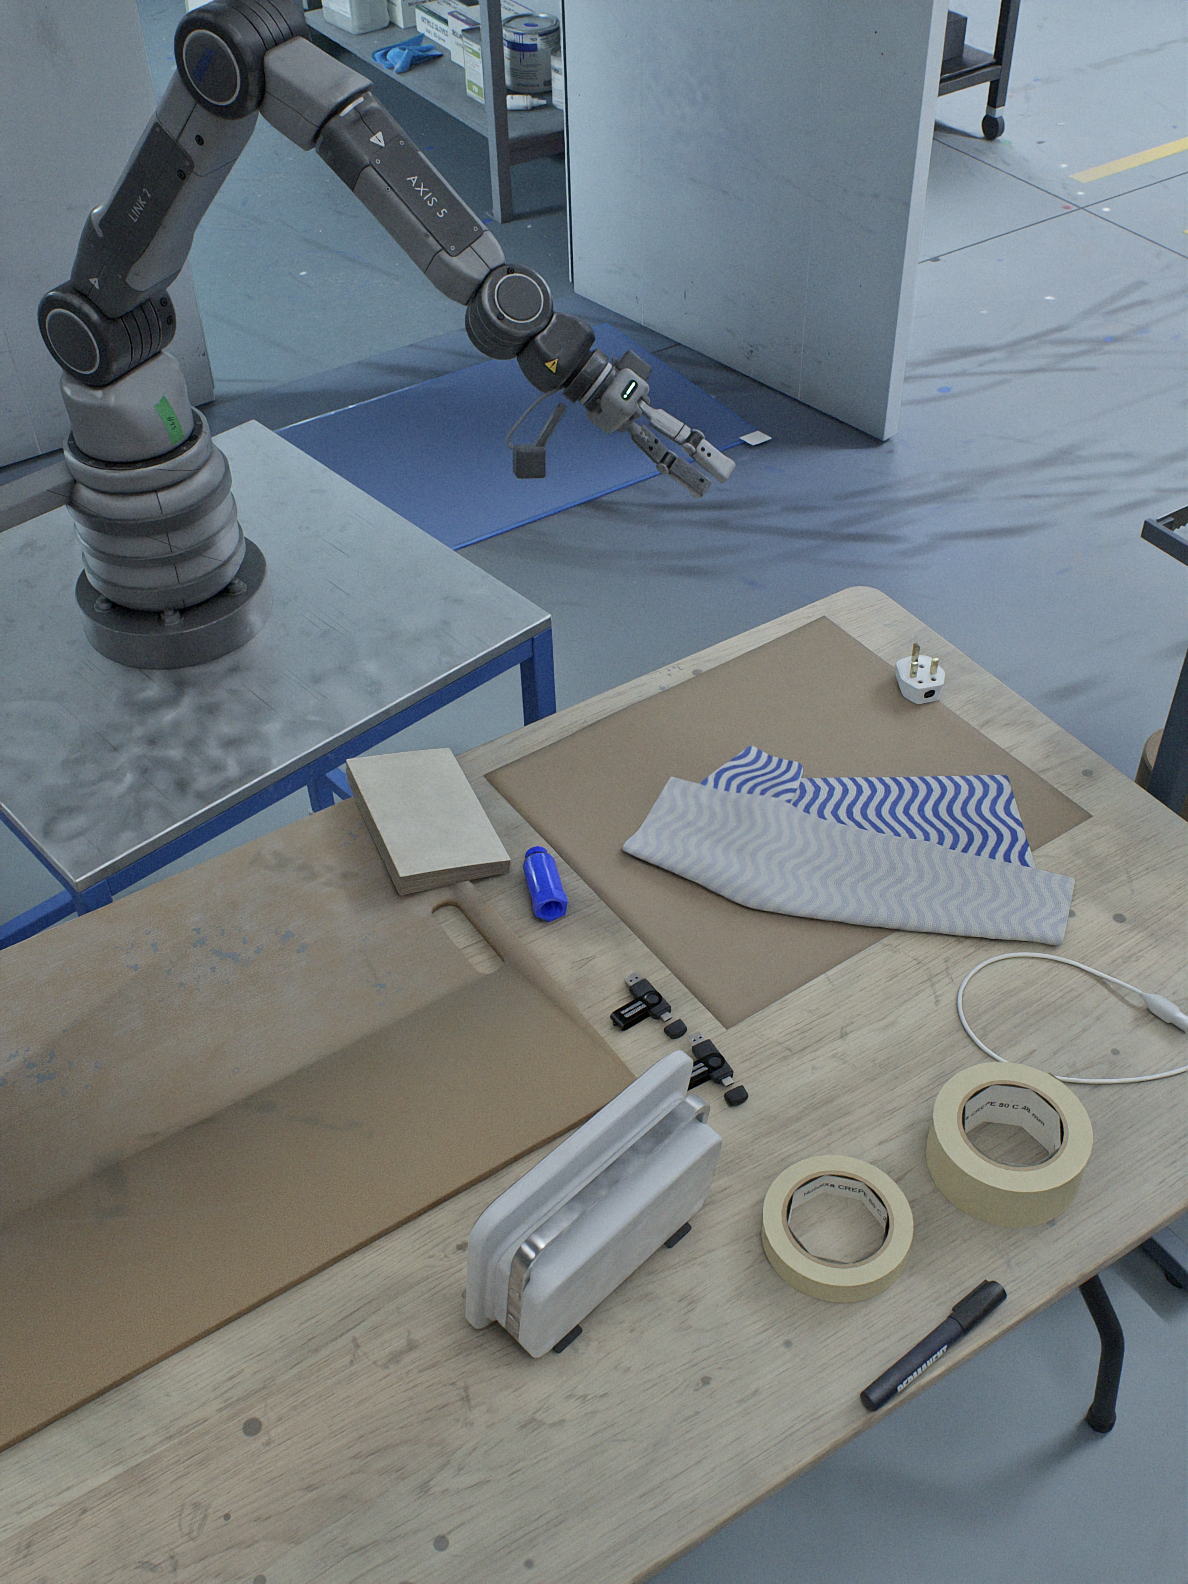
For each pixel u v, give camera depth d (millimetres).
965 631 2941
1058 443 3401
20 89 3004
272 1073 1322
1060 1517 1781
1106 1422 1835
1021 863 1485
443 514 3252
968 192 4333
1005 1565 1745
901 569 3086
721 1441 1097
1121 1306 1963
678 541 3172
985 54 4469
